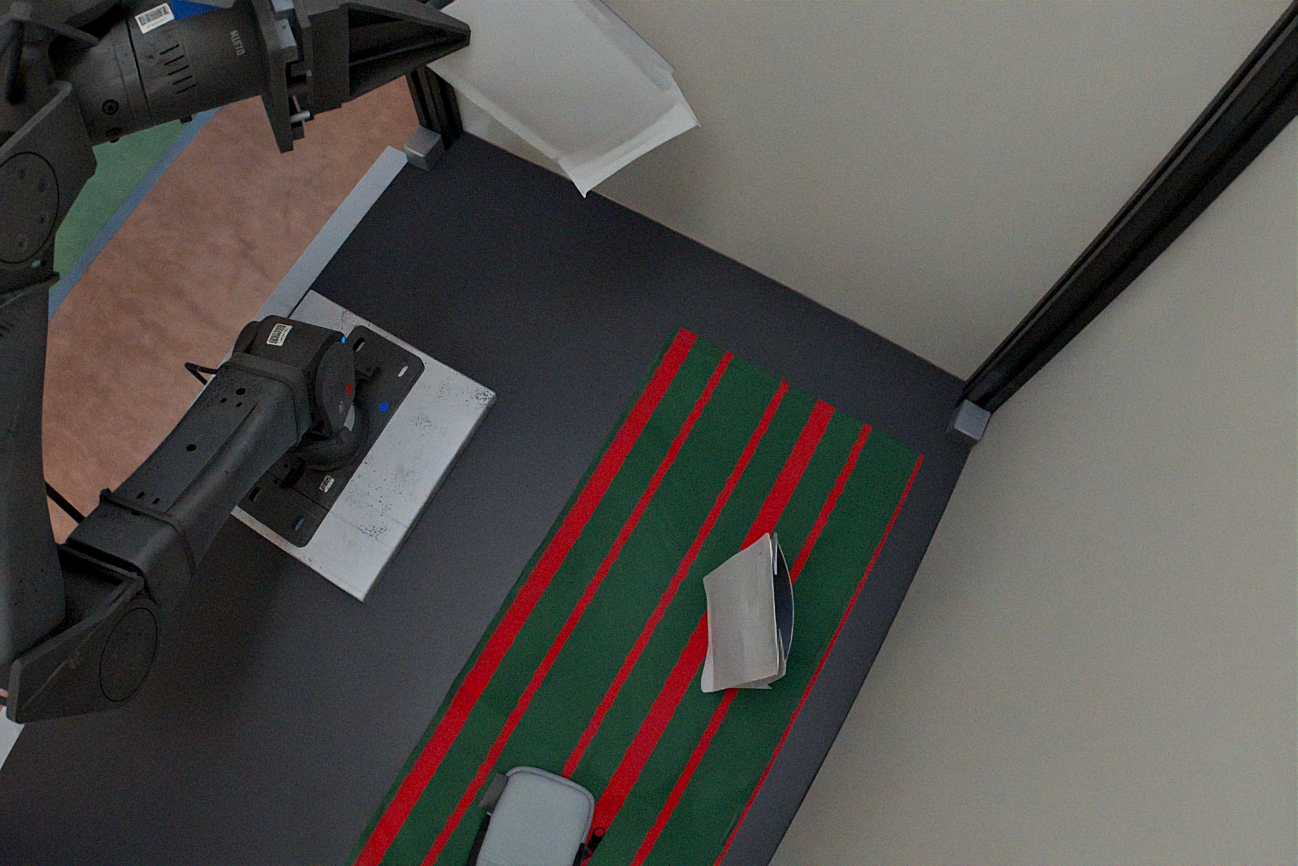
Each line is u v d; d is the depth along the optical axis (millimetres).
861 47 513
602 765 666
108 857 628
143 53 324
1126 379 447
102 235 1709
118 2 324
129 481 487
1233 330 334
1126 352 467
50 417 1573
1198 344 367
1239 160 388
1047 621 393
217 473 509
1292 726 185
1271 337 296
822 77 554
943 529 708
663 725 679
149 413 1580
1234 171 395
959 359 755
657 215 818
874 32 497
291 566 716
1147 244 479
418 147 821
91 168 319
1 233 279
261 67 356
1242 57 366
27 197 287
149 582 446
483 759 668
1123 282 517
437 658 694
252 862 634
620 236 822
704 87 625
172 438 524
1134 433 400
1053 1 408
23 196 284
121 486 483
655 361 780
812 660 697
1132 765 253
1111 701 291
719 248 812
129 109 335
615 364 779
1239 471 279
